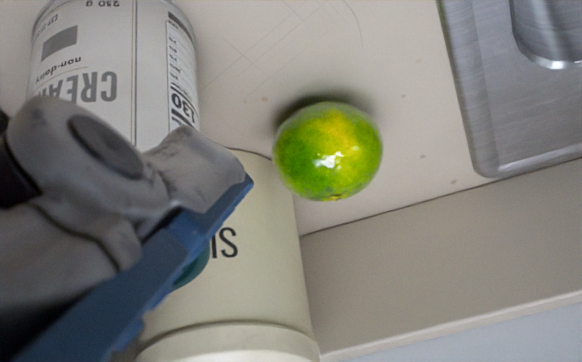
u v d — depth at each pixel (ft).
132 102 0.983
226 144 1.479
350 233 1.766
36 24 1.147
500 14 1.258
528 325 1.566
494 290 1.571
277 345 1.253
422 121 1.494
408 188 1.696
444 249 1.661
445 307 1.588
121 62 1.019
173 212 0.235
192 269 1.033
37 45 1.099
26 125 0.195
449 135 1.545
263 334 1.252
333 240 1.771
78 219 0.179
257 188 1.452
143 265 0.178
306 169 1.291
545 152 1.628
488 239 1.638
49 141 0.191
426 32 1.284
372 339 1.605
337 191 1.322
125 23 1.067
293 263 1.419
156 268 0.182
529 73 1.397
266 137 1.476
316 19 1.228
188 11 1.180
